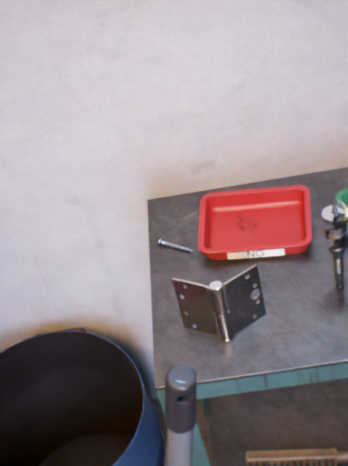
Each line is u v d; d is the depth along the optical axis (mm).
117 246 1779
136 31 1424
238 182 1669
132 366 1766
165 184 1665
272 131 1585
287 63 1481
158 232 1359
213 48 1453
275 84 1511
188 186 1671
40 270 1820
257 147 1610
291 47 1459
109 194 1677
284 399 1762
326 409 1730
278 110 1551
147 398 1726
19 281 1841
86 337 1822
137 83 1497
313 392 1761
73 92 1504
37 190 1661
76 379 1949
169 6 1394
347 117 1569
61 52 1446
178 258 1316
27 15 1393
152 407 1808
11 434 1951
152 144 1594
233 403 1777
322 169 1655
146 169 1636
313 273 1252
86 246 1775
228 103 1536
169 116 1550
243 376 1161
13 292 1865
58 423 2046
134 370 1771
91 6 1387
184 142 1594
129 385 1886
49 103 1518
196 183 1666
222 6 1398
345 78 1508
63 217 1714
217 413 1768
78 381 1954
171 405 739
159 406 2160
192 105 1535
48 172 1630
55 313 1920
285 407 1749
